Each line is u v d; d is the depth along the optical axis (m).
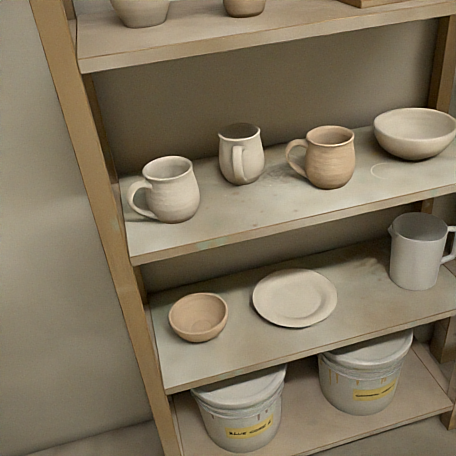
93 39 0.705
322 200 0.898
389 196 0.890
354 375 1.227
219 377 1.021
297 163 1.023
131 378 1.398
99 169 0.711
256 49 0.993
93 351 1.306
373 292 1.177
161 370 1.038
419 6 0.708
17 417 1.361
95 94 0.914
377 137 0.985
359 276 1.227
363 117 1.143
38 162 0.998
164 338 1.111
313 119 1.112
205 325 1.119
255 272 1.274
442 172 0.944
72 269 1.154
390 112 1.042
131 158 1.046
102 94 0.960
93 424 1.458
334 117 1.123
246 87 1.030
